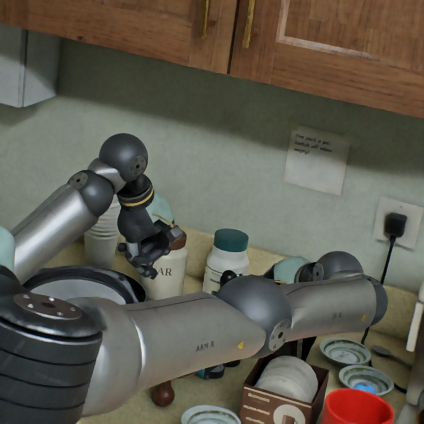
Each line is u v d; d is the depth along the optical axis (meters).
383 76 1.491
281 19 1.528
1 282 0.919
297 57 1.534
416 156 1.836
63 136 2.126
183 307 1.045
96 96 2.066
